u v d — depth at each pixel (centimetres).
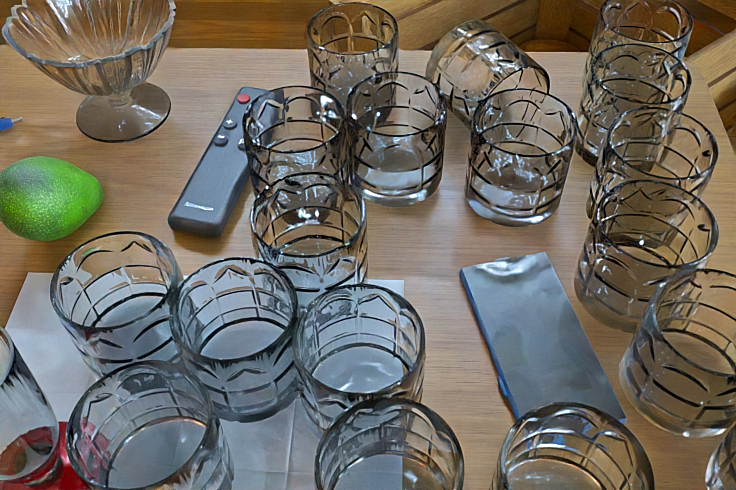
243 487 47.7
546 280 56.9
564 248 60.1
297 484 47.8
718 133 68.6
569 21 135.9
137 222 62.4
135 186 65.1
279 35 150.4
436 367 53.2
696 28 115.7
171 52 77.5
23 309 56.8
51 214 55.6
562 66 75.2
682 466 48.4
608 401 50.3
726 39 96.9
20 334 55.3
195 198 61.4
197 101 72.4
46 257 60.1
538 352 52.8
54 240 61.3
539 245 60.3
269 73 75.0
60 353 54.2
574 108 71.1
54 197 55.5
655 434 49.8
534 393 50.8
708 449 49.1
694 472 48.1
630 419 50.5
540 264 57.9
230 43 148.9
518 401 50.4
